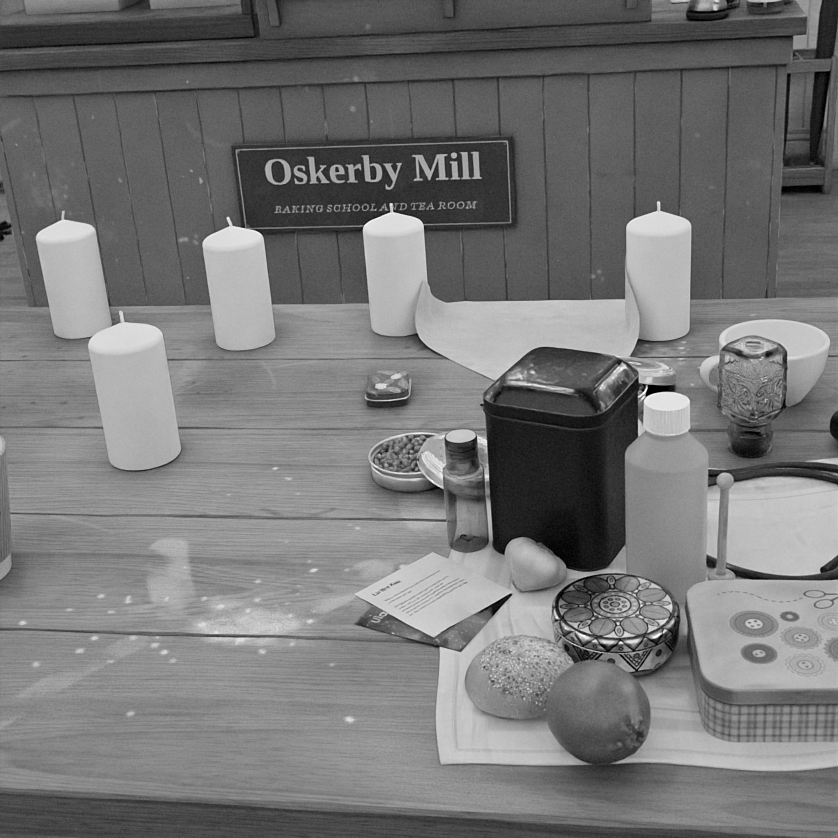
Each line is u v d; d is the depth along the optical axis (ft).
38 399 4.765
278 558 3.640
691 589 3.103
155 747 2.939
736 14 8.852
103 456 4.301
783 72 8.851
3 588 3.598
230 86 9.419
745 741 2.812
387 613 3.354
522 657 2.941
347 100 9.374
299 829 2.765
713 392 4.422
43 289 10.373
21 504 4.036
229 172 9.733
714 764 2.758
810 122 15.158
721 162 9.162
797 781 2.702
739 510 3.700
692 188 9.268
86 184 9.945
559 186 9.404
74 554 3.738
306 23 9.199
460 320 5.178
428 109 9.313
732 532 3.594
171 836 2.829
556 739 2.766
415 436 4.147
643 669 2.993
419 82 9.243
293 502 3.927
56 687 3.169
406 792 2.750
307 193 9.667
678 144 9.154
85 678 3.194
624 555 3.526
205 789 2.802
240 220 9.879
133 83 9.518
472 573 3.490
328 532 3.751
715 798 2.673
